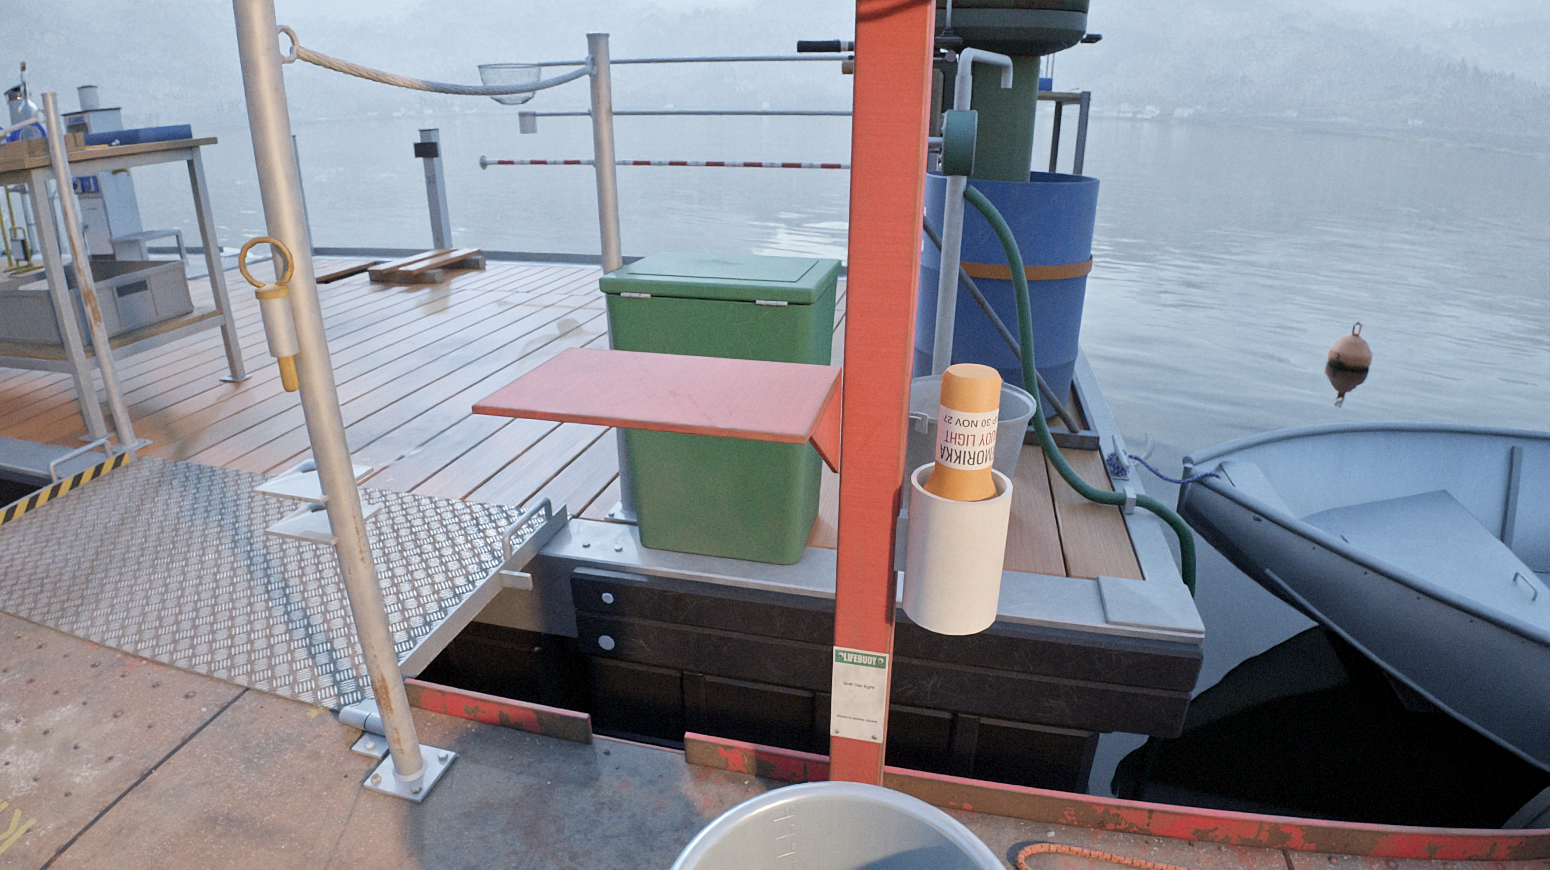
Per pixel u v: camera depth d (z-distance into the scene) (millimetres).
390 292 3851
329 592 1427
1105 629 1368
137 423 2224
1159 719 1370
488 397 636
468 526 1669
